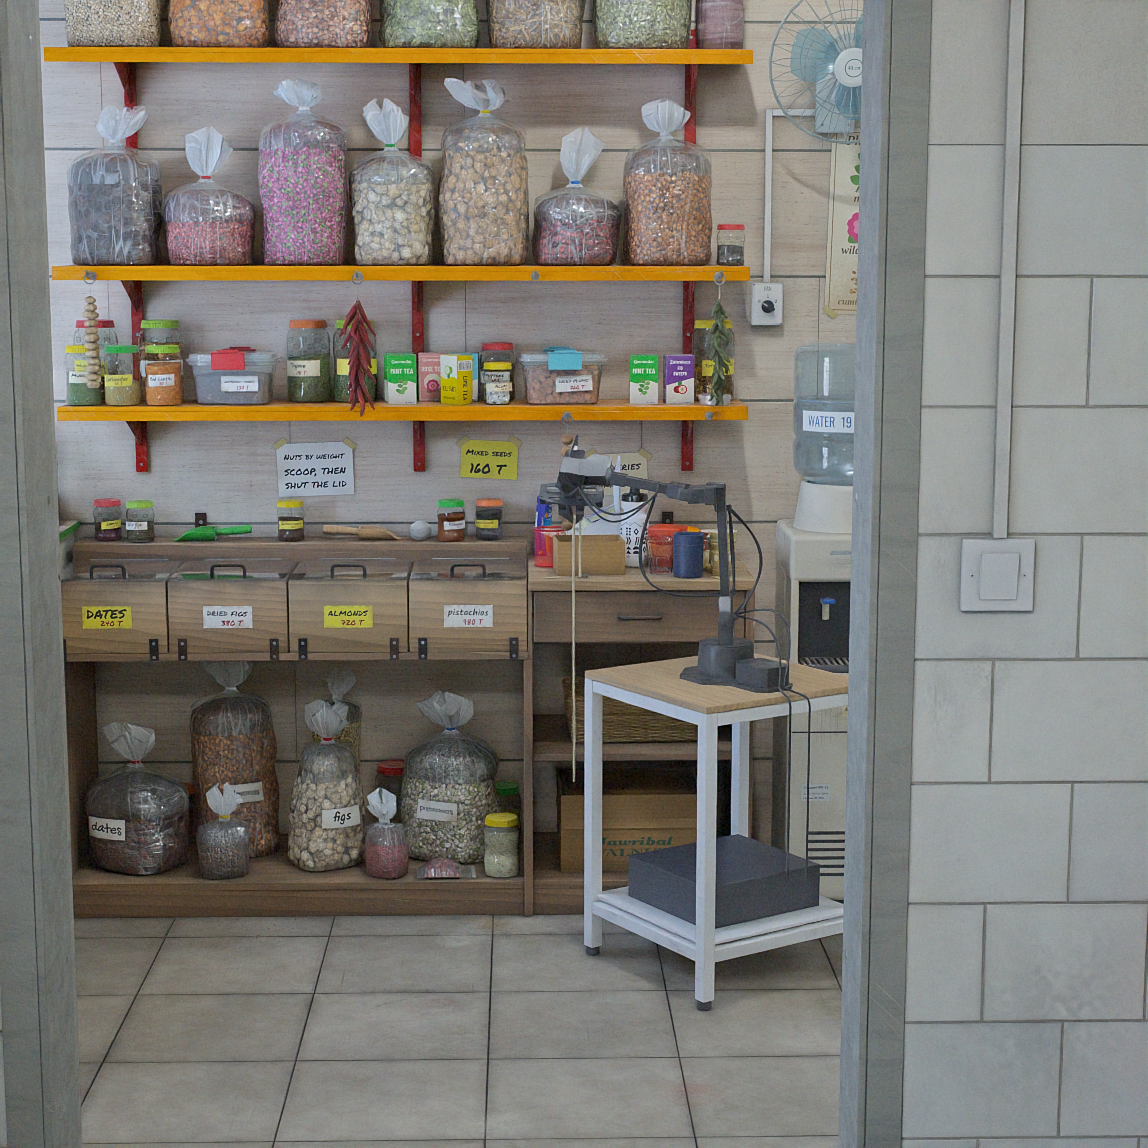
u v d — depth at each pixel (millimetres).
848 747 2670
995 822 2557
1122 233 2449
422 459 5631
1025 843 2562
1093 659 2530
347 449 5632
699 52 5251
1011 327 2450
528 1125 4114
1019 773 2548
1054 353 2469
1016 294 2457
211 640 5240
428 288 5574
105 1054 4469
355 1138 4053
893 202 2433
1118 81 2422
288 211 5312
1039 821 2558
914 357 2462
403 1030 4603
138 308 5547
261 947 5139
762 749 5797
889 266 2445
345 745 5629
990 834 2559
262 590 5224
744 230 5573
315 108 5493
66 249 5532
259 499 5650
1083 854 2567
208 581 5219
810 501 5387
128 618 5225
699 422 5650
